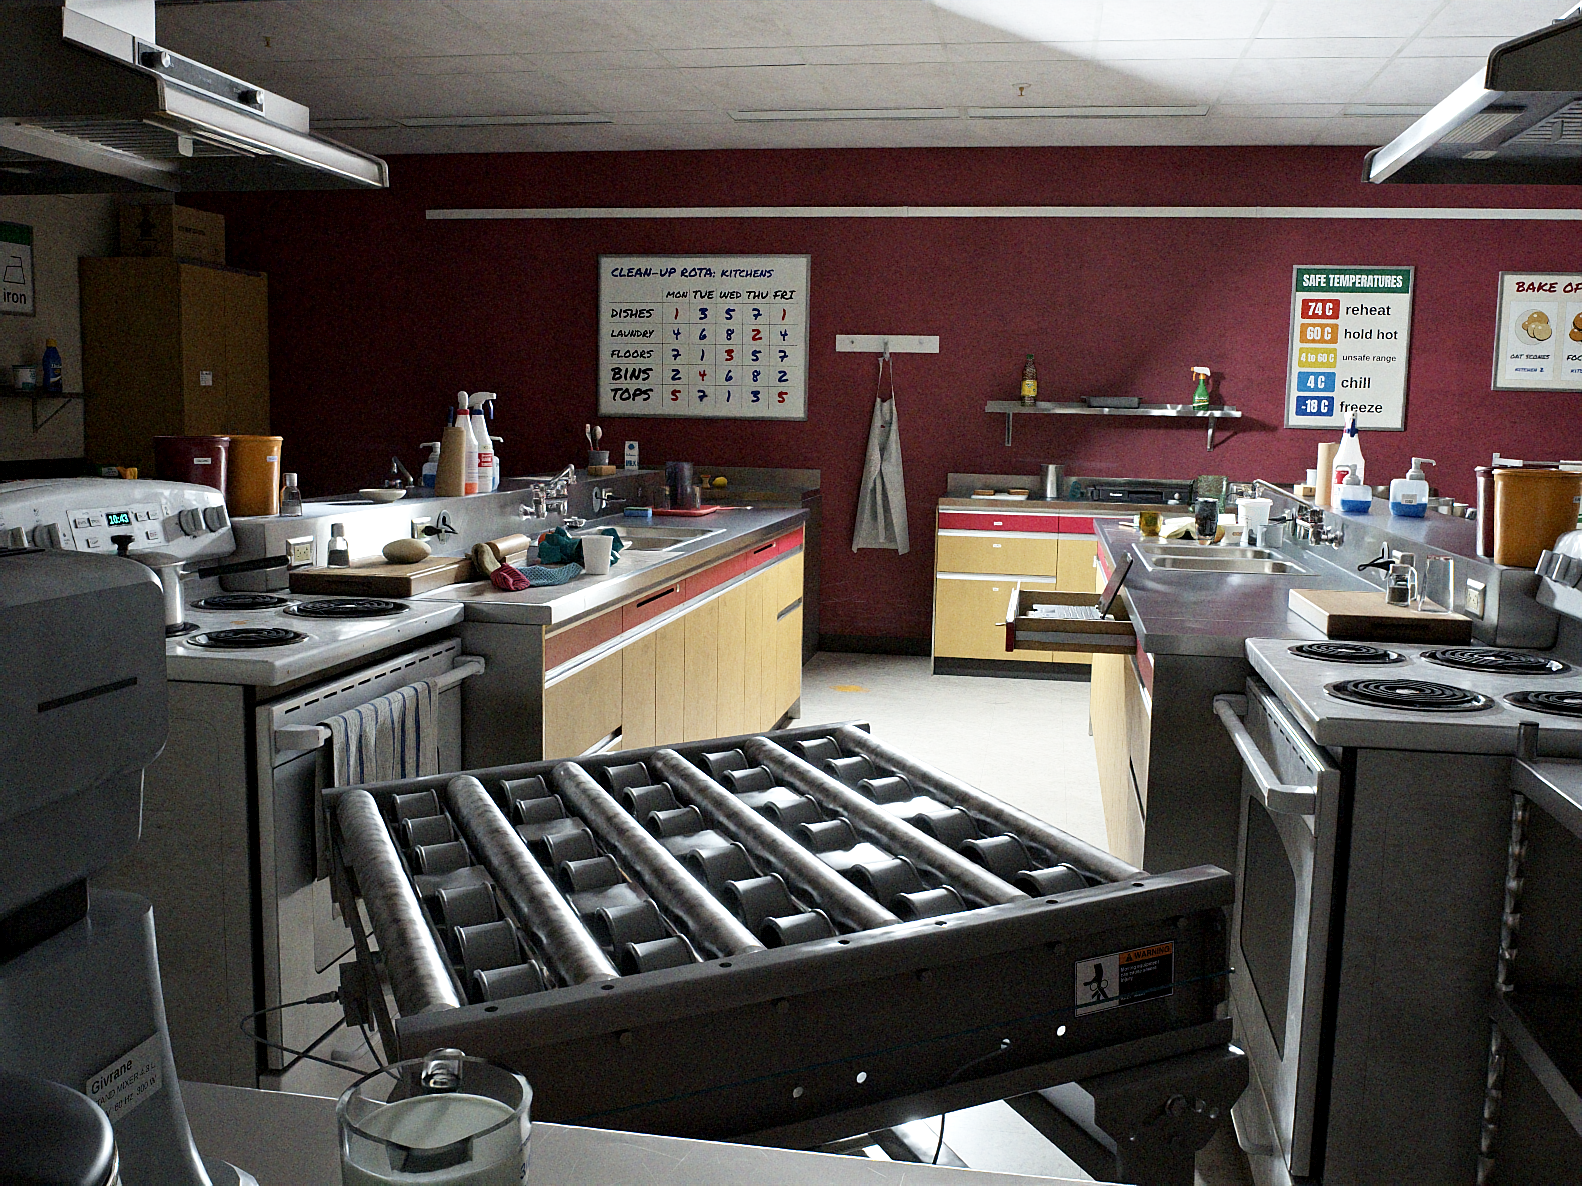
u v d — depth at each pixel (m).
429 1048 1.259
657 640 3.872
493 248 8.116
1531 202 7.163
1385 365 7.368
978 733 6.049
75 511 2.563
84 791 0.577
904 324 7.775
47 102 2.190
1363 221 7.312
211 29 5.459
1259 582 3.665
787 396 7.921
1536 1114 1.992
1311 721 2.018
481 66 6.016
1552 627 2.627
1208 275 7.475
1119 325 7.583
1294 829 2.166
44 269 7.336
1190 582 3.631
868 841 1.907
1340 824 2.005
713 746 2.355
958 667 7.382
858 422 7.882
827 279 7.817
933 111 6.776
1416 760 1.964
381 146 7.915
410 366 8.286
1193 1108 1.566
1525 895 1.959
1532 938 1.964
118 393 7.641
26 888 0.549
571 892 1.724
